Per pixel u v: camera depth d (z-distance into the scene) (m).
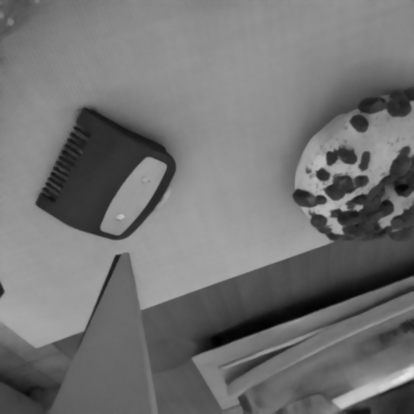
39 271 0.182
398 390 0.271
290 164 0.178
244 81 0.142
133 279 0.083
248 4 0.123
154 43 0.124
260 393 0.301
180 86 0.136
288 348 0.313
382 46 0.148
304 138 0.169
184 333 0.281
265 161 0.172
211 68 0.135
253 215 0.195
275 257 0.232
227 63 0.135
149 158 0.141
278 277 0.263
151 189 0.150
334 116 0.165
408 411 1.043
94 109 0.133
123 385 0.054
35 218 0.160
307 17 0.132
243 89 0.144
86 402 0.052
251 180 0.178
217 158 0.163
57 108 0.130
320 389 0.280
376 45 0.147
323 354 0.291
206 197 0.178
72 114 0.133
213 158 0.163
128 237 0.182
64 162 0.141
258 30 0.130
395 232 0.186
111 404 0.051
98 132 0.133
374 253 0.275
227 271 0.228
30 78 0.121
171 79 0.133
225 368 0.299
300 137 0.168
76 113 0.133
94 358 0.060
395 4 0.138
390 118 0.143
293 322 0.282
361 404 0.274
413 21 0.144
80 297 0.204
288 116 0.158
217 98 0.144
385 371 0.268
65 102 0.129
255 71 0.140
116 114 0.137
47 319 0.211
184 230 0.189
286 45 0.137
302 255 0.252
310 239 0.227
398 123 0.142
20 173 0.143
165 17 0.119
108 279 0.084
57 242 0.172
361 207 0.164
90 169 0.140
